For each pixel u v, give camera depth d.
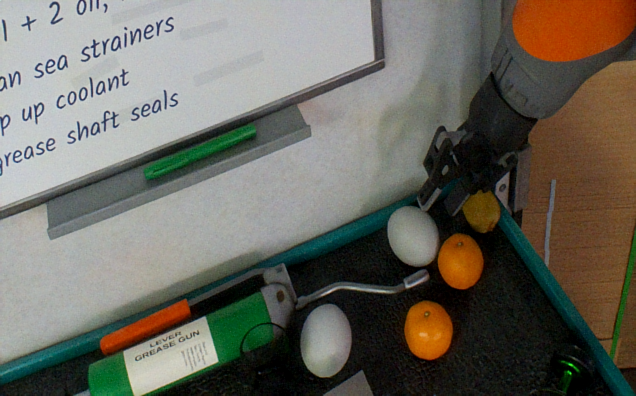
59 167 0.831
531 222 1.575
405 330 0.853
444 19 0.929
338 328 0.843
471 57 0.970
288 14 0.843
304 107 0.915
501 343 0.846
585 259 1.599
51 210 0.824
